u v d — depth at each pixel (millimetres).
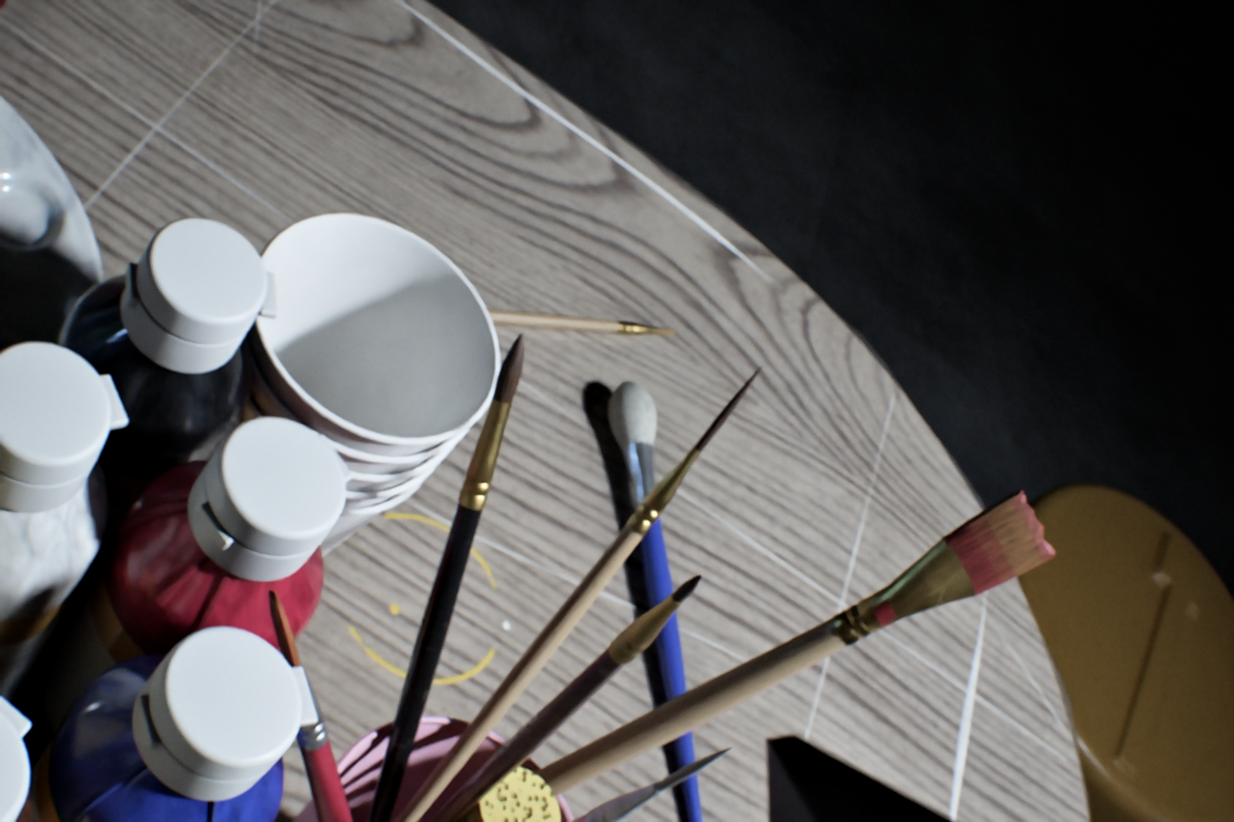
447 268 472
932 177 2381
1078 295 2440
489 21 2006
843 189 2231
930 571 405
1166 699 1359
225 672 324
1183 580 1452
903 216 2279
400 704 414
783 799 77
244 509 347
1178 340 2552
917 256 2243
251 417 437
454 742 439
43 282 529
